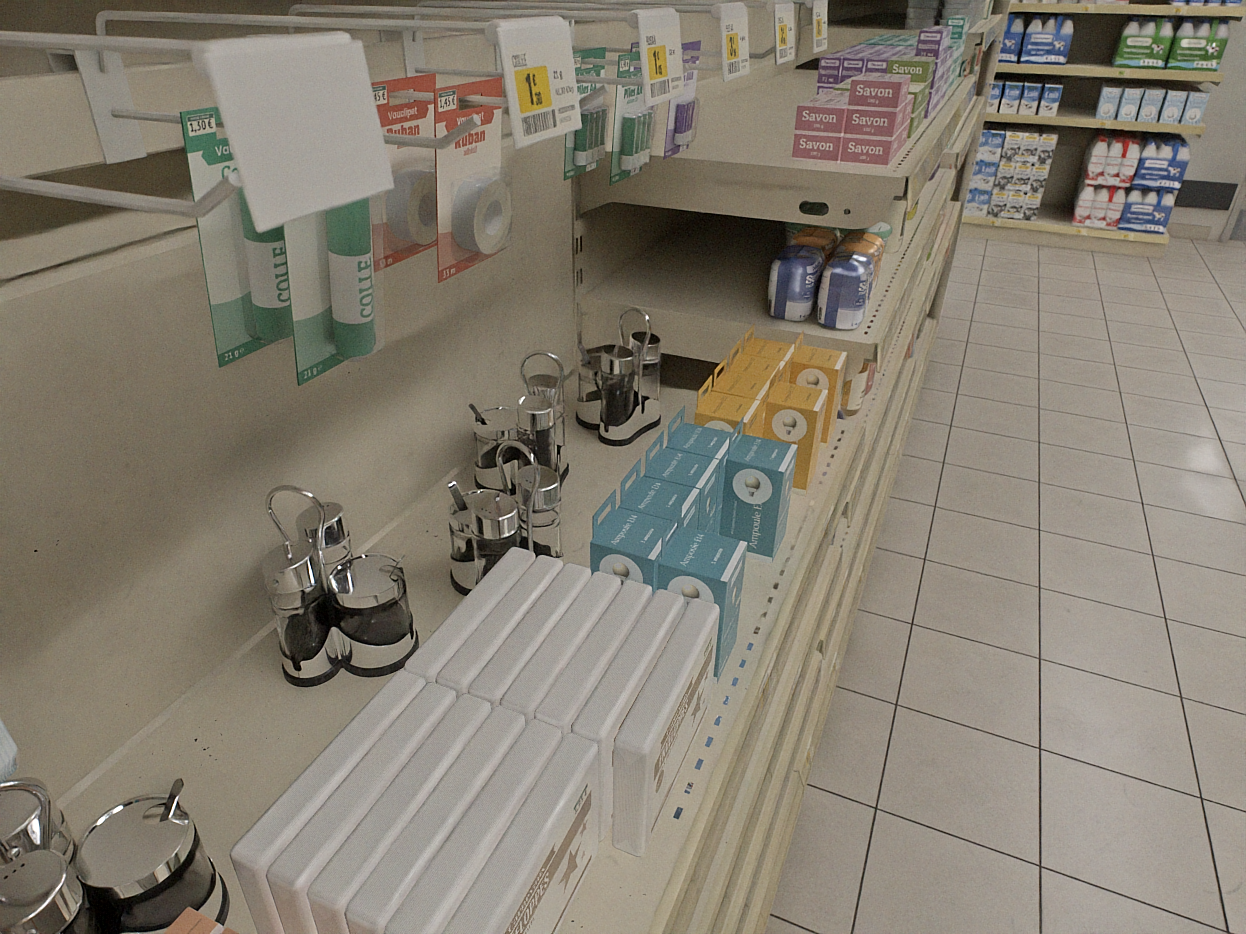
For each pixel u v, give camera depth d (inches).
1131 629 83.12
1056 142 211.02
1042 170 197.40
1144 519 100.15
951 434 118.48
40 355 21.49
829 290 45.30
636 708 22.37
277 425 29.79
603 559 28.92
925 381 134.04
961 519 99.83
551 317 47.99
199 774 25.86
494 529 29.59
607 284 52.70
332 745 21.22
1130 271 185.82
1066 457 113.03
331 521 28.92
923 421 121.90
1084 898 58.70
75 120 18.96
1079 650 80.45
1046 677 77.30
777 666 31.72
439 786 20.18
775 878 55.64
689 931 30.41
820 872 60.25
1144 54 181.28
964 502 103.08
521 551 28.44
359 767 20.64
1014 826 63.66
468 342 40.34
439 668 23.86
